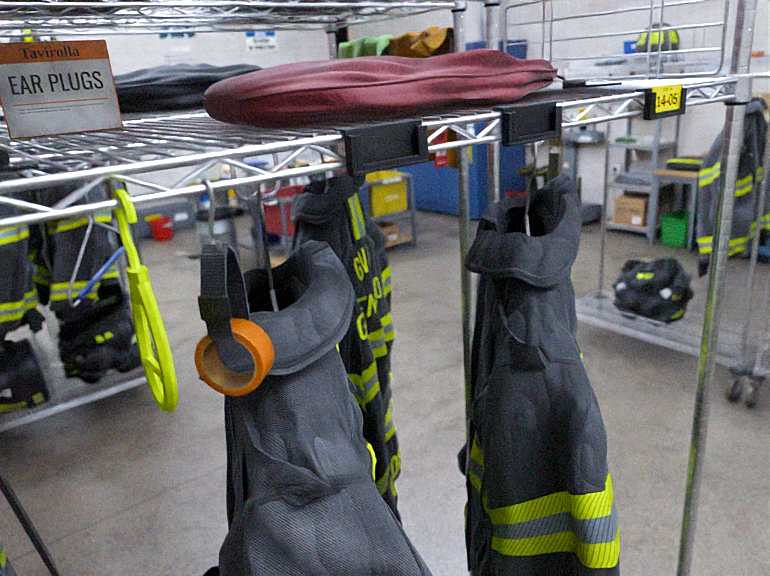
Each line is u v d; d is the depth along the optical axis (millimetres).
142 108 1182
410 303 5124
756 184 3346
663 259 3711
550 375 796
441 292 5322
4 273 2997
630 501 2682
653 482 2789
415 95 597
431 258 6287
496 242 886
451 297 5191
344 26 1634
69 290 1053
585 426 759
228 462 780
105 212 3192
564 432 780
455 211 7889
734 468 2842
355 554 549
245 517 563
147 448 3339
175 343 4672
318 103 560
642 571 2316
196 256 7005
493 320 878
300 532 531
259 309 822
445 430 3304
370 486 581
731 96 902
